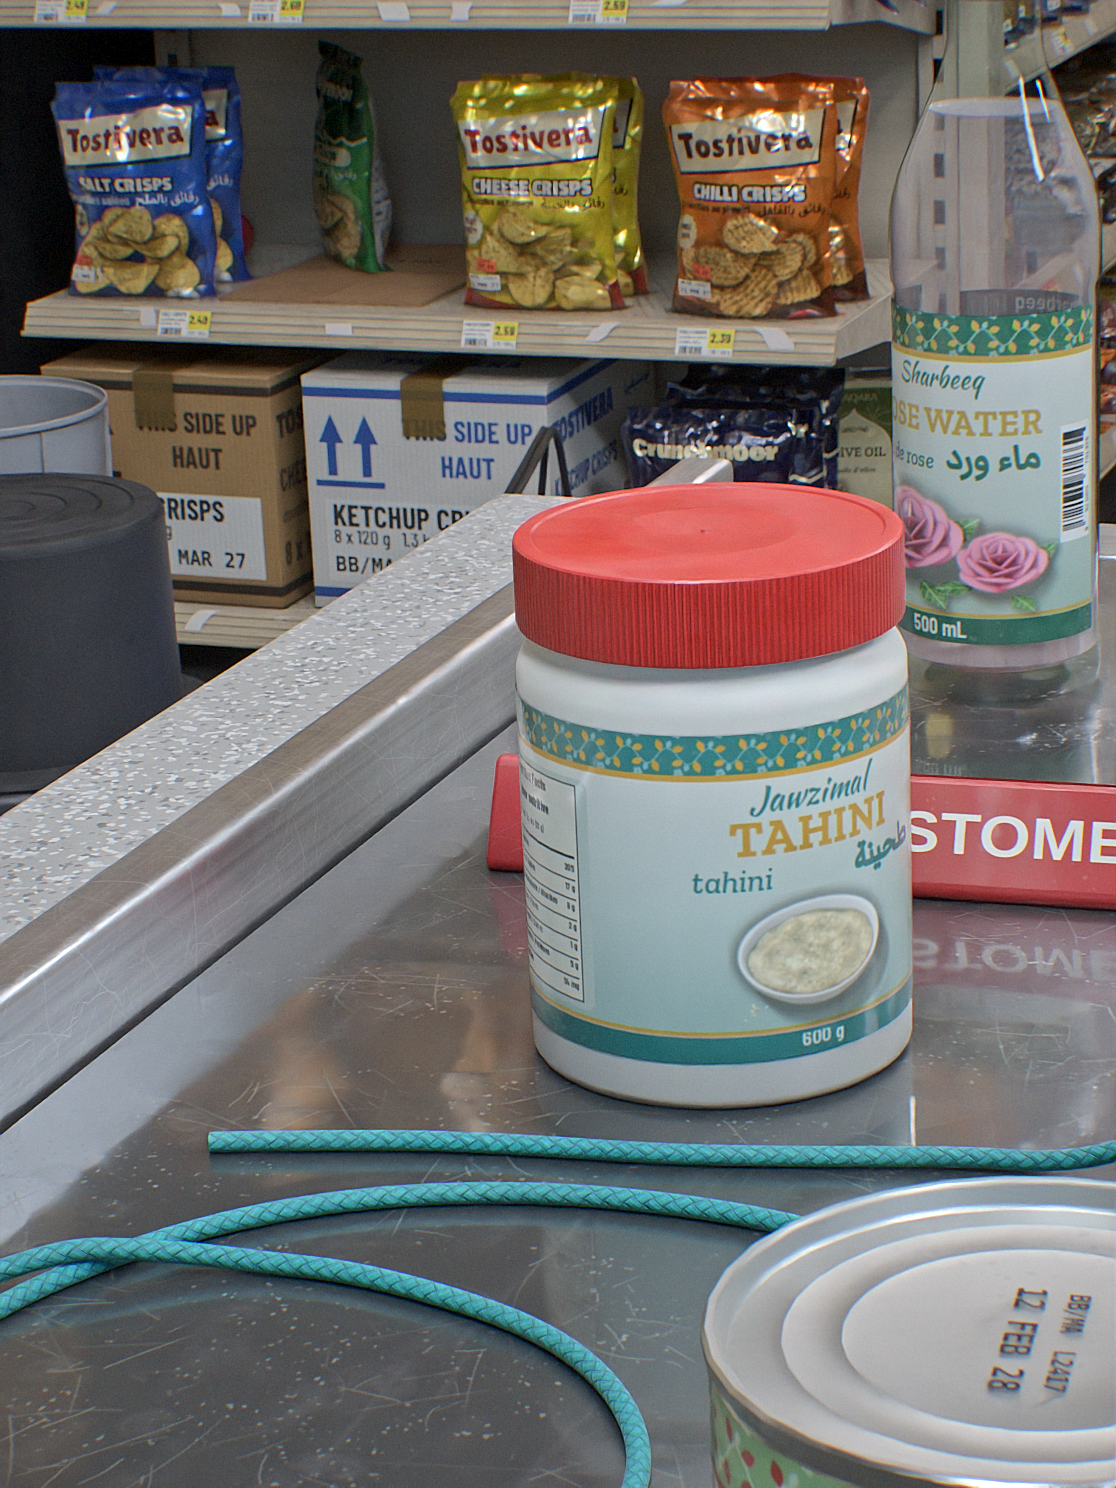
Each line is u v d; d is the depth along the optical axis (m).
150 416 3.863
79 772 1.070
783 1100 0.815
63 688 3.180
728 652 0.781
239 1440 0.679
